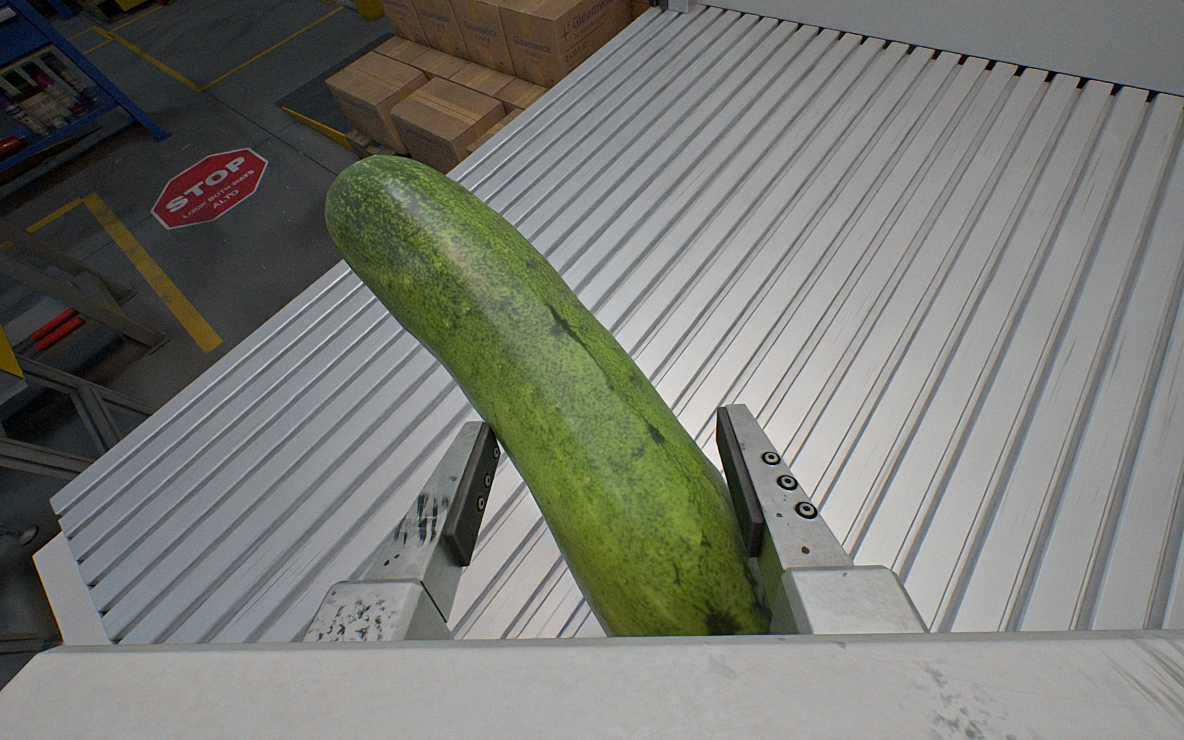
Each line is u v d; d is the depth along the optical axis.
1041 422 0.354
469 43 1.475
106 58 3.176
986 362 0.385
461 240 0.100
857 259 0.456
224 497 0.426
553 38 1.226
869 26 0.640
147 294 1.819
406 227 0.100
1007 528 0.322
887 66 0.608
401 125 1.467
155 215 2.096
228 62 2.851
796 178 0.526
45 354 1.438
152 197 2.179
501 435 0.105
